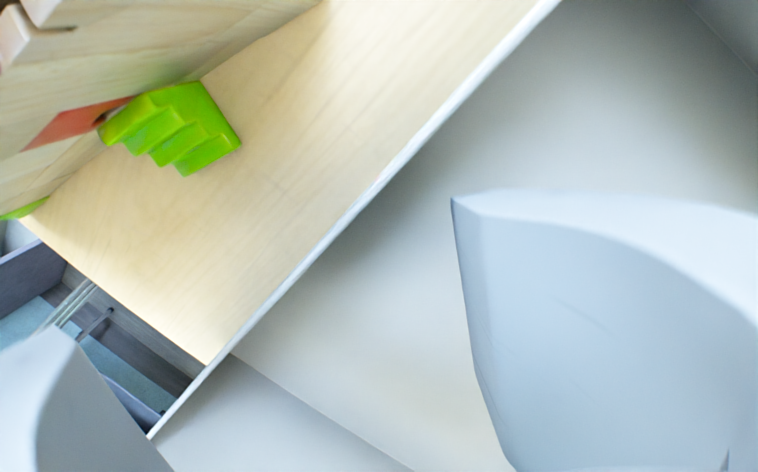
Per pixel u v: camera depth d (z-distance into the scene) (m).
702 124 0.139
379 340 0.225
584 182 0.160
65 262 1.410
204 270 0.233
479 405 0.232
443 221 0.182
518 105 0.152
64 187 0.229
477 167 0.167
